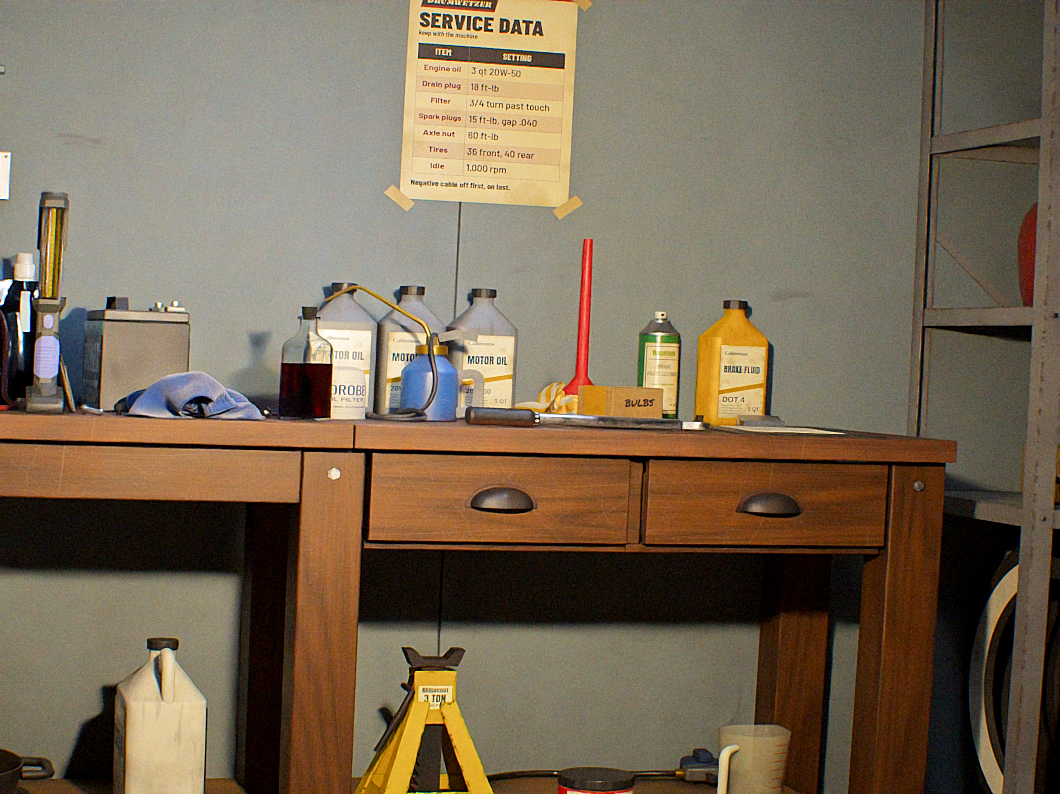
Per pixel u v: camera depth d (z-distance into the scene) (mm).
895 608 3230
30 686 3368
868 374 3740
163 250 3404
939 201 3767
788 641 3611
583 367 3461
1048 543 3327
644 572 3640
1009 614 3644
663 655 3654
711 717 3681
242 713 3407
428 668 3190
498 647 3575
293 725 2987
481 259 3546
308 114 3460
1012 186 3806
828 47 3701
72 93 3357
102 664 3398
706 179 3648
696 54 3636
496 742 3579
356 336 3365
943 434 3783
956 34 3767
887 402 3751
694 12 3633
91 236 3373
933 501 3241
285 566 3377
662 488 3122
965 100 3776
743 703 3696
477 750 3570
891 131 3738
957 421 3790
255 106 3437
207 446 2942
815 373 3713
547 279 3577
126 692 3097
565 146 3577
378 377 3401
